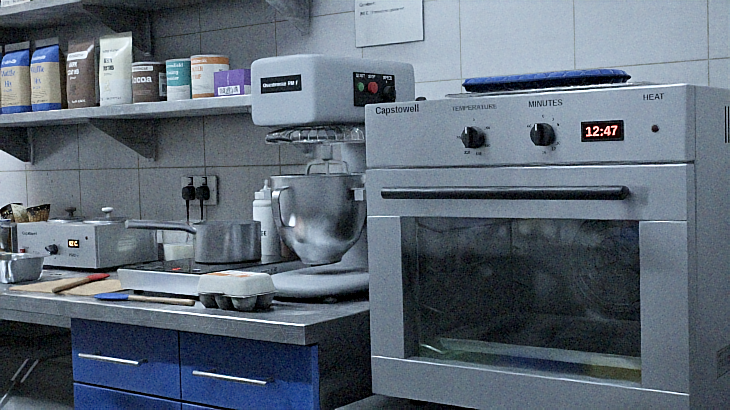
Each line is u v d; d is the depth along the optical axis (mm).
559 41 2265
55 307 2298
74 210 3045
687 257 1479
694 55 2084
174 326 2059
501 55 2356
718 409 1598
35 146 3469
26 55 3187
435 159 1736
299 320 1897
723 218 1614
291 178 2139
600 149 1553
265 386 1904
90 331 2282
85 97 2979
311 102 2081
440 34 2454
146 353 2170
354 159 2360
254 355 1975
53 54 3086
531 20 2304
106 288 2429
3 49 3390
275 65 2135
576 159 1578
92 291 2380
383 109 1797
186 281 2200
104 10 2941
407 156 1771
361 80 2197
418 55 2496
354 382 1989
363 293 2239
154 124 3096
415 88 2507
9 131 3410
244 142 2871
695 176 1507
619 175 1534
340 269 2305
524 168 1631
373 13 2564
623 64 2178
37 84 3111
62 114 2902
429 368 1766
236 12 2861
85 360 2299
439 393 1756
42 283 2568
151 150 3087
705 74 2073
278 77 2130
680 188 1478
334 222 2143
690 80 2092
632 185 1523
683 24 2094
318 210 2129
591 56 2221
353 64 2182
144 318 2114
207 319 1999
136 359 2191
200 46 2956
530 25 2306
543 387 1633
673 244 1490
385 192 1727
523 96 1627
